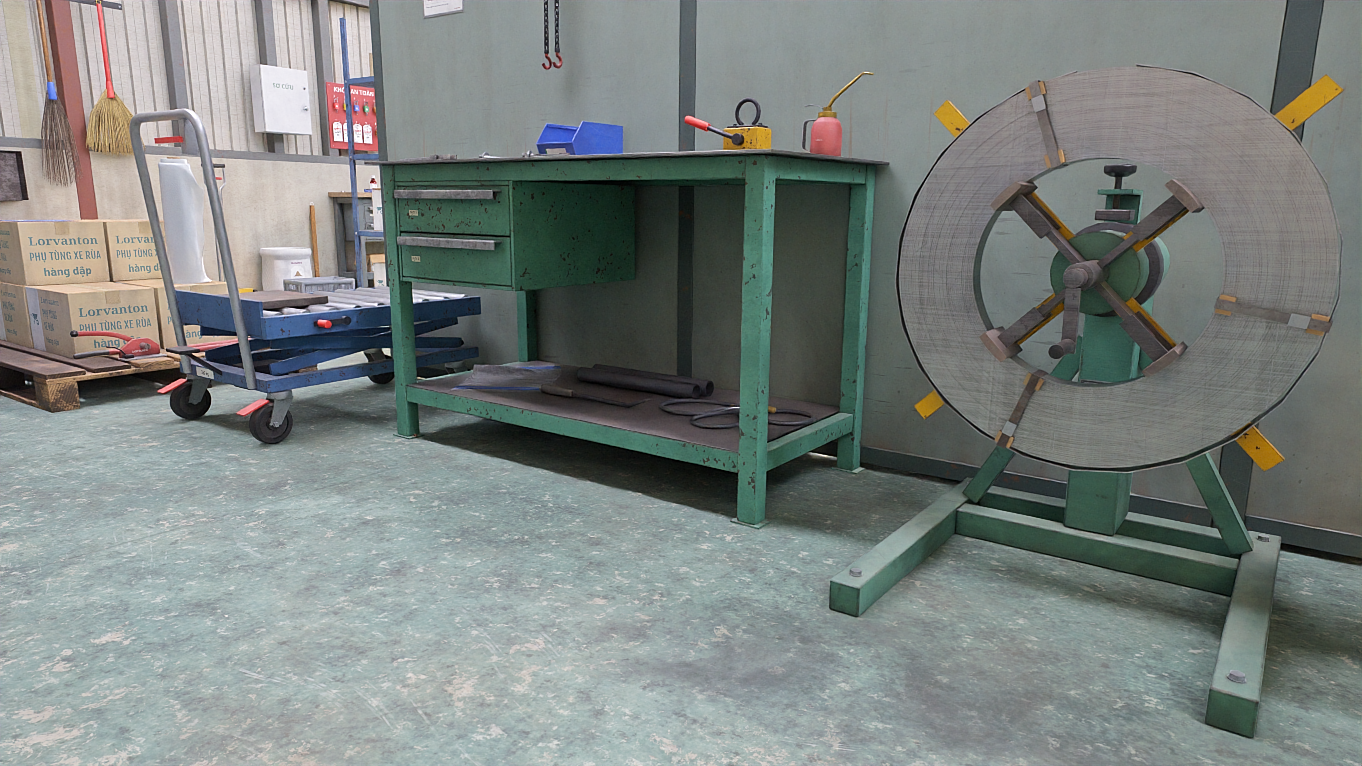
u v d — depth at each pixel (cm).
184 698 131.4
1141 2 191.5
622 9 272.5
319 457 254.5
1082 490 184.7
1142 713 130.0
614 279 270.3
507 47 303.6
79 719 126.2
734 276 263.7
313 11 674.5
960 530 198.7
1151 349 147.2
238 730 123.6
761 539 195.3
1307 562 186.4
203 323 280.3
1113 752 120.6
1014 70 208.6
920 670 141.0
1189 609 163.8
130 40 579.5
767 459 204.3
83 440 270.3
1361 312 177.8
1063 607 163.9
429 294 331.3
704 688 135.0
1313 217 133.7
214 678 136.9
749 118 252.3
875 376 241.8
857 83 231.7
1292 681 139.5
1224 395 144.2
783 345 257.5
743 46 249.8
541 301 313.3
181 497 219.5
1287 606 165.7
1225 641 139.5
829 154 223.3
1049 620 158.6
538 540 193.4
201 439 272.5
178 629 152.4
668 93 267.3
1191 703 132.8
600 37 279.2
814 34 236.7
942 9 216.1
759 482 201.5
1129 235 153.0
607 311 295.7
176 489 225.5
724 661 143.0
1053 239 155.0
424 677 137.5
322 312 273.2
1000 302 218.9
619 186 266.7
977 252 164.7
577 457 256.9
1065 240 157.2
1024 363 164.9
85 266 363.7
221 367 283.4
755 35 247.1
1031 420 162.9
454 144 327.1
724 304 267.4
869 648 147.8
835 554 187.3
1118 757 119.6
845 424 237.7
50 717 126.7
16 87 533.7
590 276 261.2
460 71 319.1
